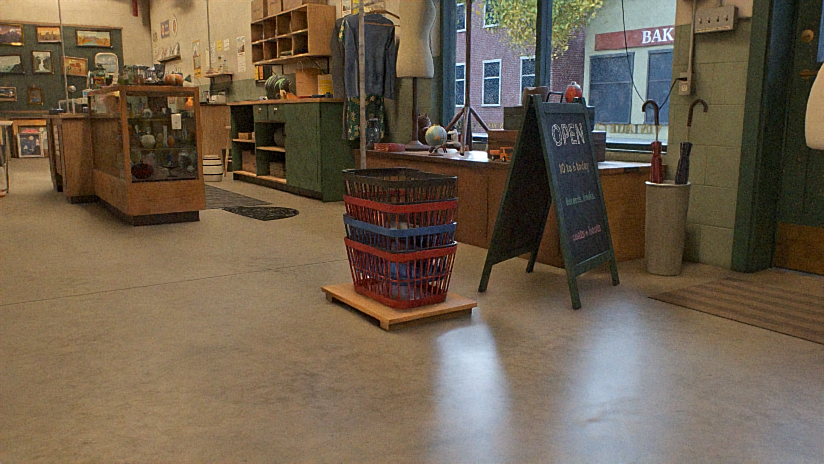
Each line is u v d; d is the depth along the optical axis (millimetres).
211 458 1467
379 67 5432
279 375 1939
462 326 2394
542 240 3391
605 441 1548
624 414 1688
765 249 3249
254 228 4444
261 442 1541
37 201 5816
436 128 4170
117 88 4368
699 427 1616
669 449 1509
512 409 1718
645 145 3728
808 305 2642
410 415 1683
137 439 1551
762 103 3067
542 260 3405
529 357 2088
